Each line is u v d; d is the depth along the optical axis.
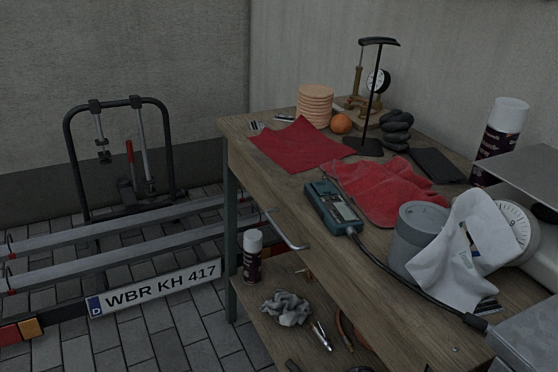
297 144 1.072
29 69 1.757
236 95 2.253
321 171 0.963
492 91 0.982
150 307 1.670
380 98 1.336
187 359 1.488
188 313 1.652
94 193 2.165
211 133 2.298
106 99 1.961
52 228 2.064
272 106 2.052
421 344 0.579
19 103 1.803
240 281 1.468
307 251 0.874
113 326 1.587
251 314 1.348
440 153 1.034
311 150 1.046
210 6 1.966
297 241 0.908
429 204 0.665
